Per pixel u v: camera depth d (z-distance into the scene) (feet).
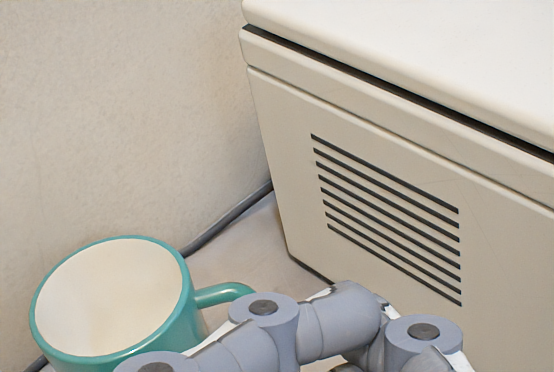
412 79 1.105
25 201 1.503
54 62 1.428
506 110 1.010
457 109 1.074
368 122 1.243
